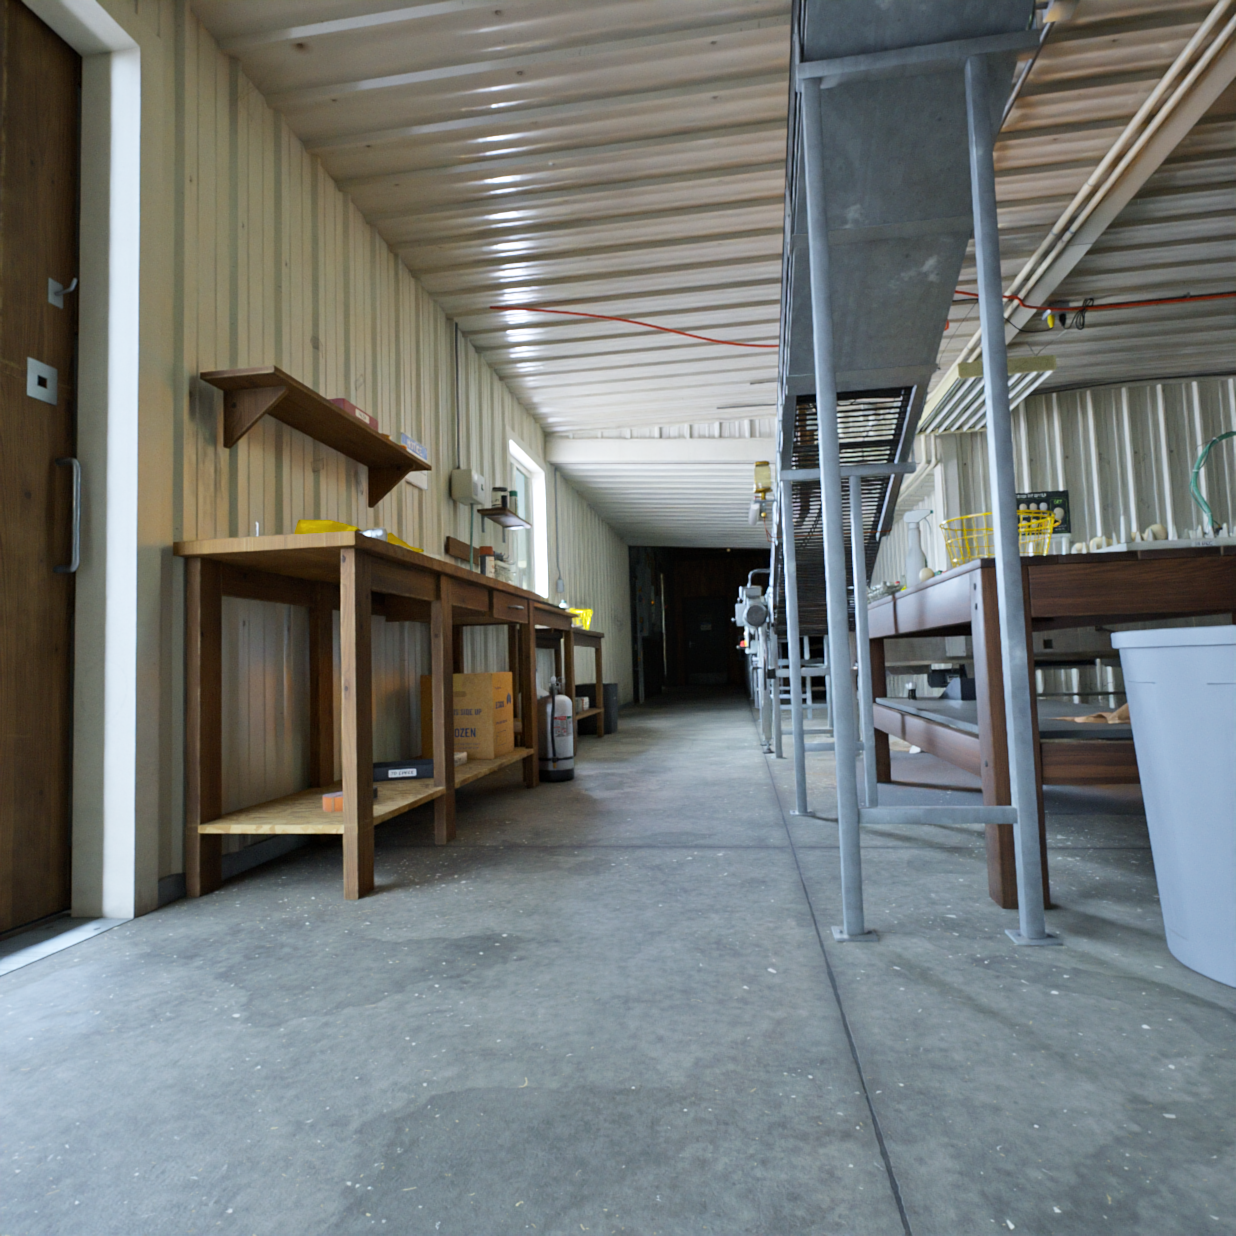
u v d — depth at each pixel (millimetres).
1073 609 1691
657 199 3149
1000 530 1537
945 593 2019
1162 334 4707
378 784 2592
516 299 3965
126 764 1836
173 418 2048
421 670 3584
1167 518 5455
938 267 2100
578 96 2565
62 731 1860
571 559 7029
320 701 2575
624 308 4104
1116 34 2355
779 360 2643
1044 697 5491
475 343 4481
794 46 1787
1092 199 3177
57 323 1895
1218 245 3703
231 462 2273
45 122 1885
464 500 4053
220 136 2288
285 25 2247
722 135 2756
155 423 1949
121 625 1860
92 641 1870
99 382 1910
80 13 1847
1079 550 1970
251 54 2348
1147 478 5490
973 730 1977
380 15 2218
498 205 3123
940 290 2164
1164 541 1701
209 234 2225
